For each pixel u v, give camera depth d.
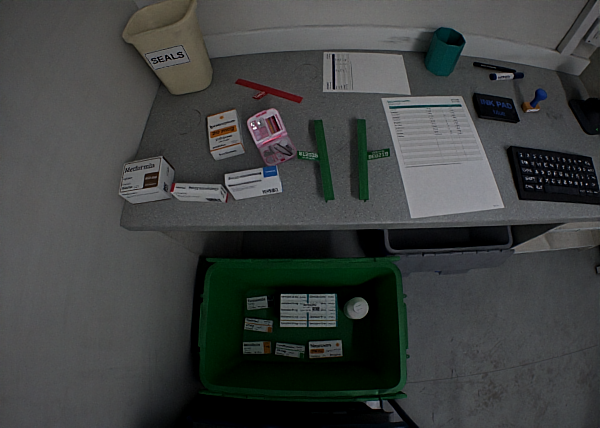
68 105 0.395
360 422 0.764
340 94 0.640
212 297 0.823
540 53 0.621
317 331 1.023
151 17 0.535
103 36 0.455
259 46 0.685
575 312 1.224
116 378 0.487
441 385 1.175
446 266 1.156
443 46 0.573
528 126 0.592
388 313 0.839
